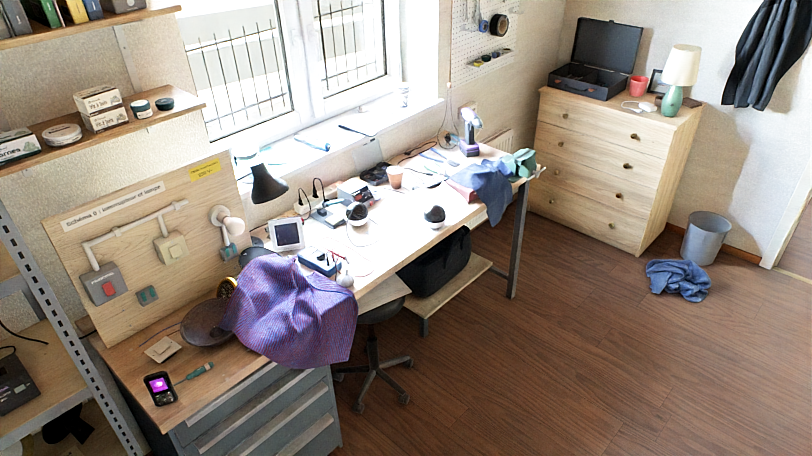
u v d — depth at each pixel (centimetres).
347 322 196.4
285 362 178.7
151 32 167.9
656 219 340.5
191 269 186.1
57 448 185.7
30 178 159.2
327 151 240.3
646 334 291.3
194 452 170.4
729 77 292.1
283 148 245.0
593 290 320.6
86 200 173.6
